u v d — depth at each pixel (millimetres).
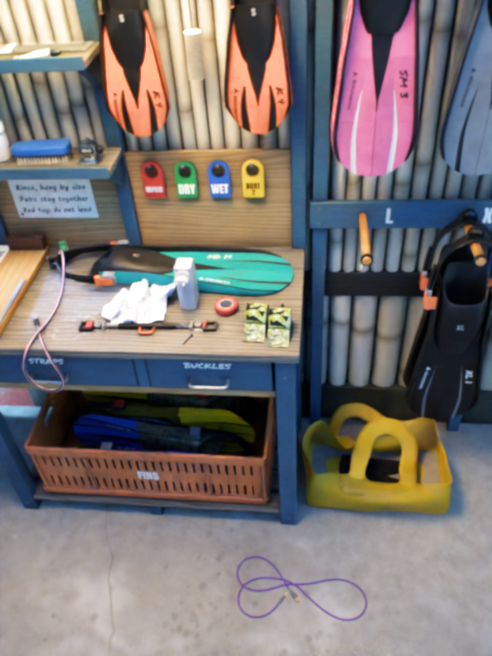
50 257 1820
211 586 1868
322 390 2222
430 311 1763
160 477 1944
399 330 2013
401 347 2148
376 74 1272
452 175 1625
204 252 1759
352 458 1991
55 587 1902
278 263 1725
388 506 1938
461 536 1928
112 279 1660
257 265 1713
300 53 1419
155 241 1835
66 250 1766
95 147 1548
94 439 2120
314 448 2219
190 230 1794
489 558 1869
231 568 1905
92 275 1747
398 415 2265
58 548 1999
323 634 1740
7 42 1524
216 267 1703
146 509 2083
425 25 1390
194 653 1728
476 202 1600
